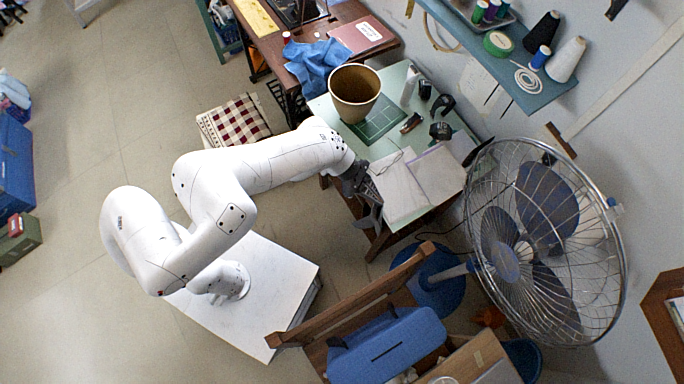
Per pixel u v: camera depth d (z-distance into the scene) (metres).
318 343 1.000
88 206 1.612
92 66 2.037
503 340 1.400
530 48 0.574
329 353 0.820
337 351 0.760
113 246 0.413
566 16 0.516
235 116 1.307
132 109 1.870
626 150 0.529
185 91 1.919
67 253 1.498
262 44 1.071
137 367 1.302
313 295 1.354
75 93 1.937
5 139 1.451
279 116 1.848
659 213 0.496
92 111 1.870
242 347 0.855
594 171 0.637
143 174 1.697
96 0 2.102
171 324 1.400
